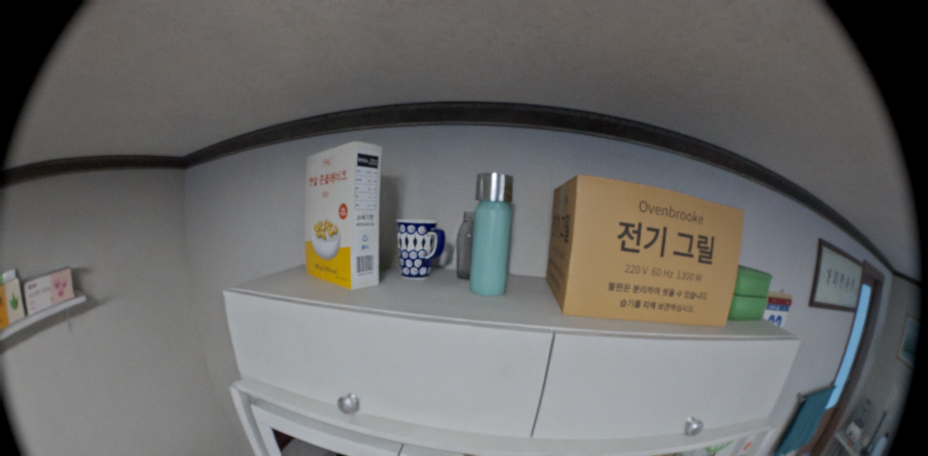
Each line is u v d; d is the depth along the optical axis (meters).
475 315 0.422
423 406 0.428
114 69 0.119
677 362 0.347
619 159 0.642
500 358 0.389
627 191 0.375
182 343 0.955
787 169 0.406
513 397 0.400
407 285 0.570
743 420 0.342
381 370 0.425
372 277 0.547
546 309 0.463
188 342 0.994
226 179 0.844
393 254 0.800
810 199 0.455
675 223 0.367
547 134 0.661
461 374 0.404
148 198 0.704
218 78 0.339
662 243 0.379
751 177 0.543
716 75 0.244
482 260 0.511
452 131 0.698
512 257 0.750
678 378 0.351
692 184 0.612
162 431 0.740
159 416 0.745
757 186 0.551
